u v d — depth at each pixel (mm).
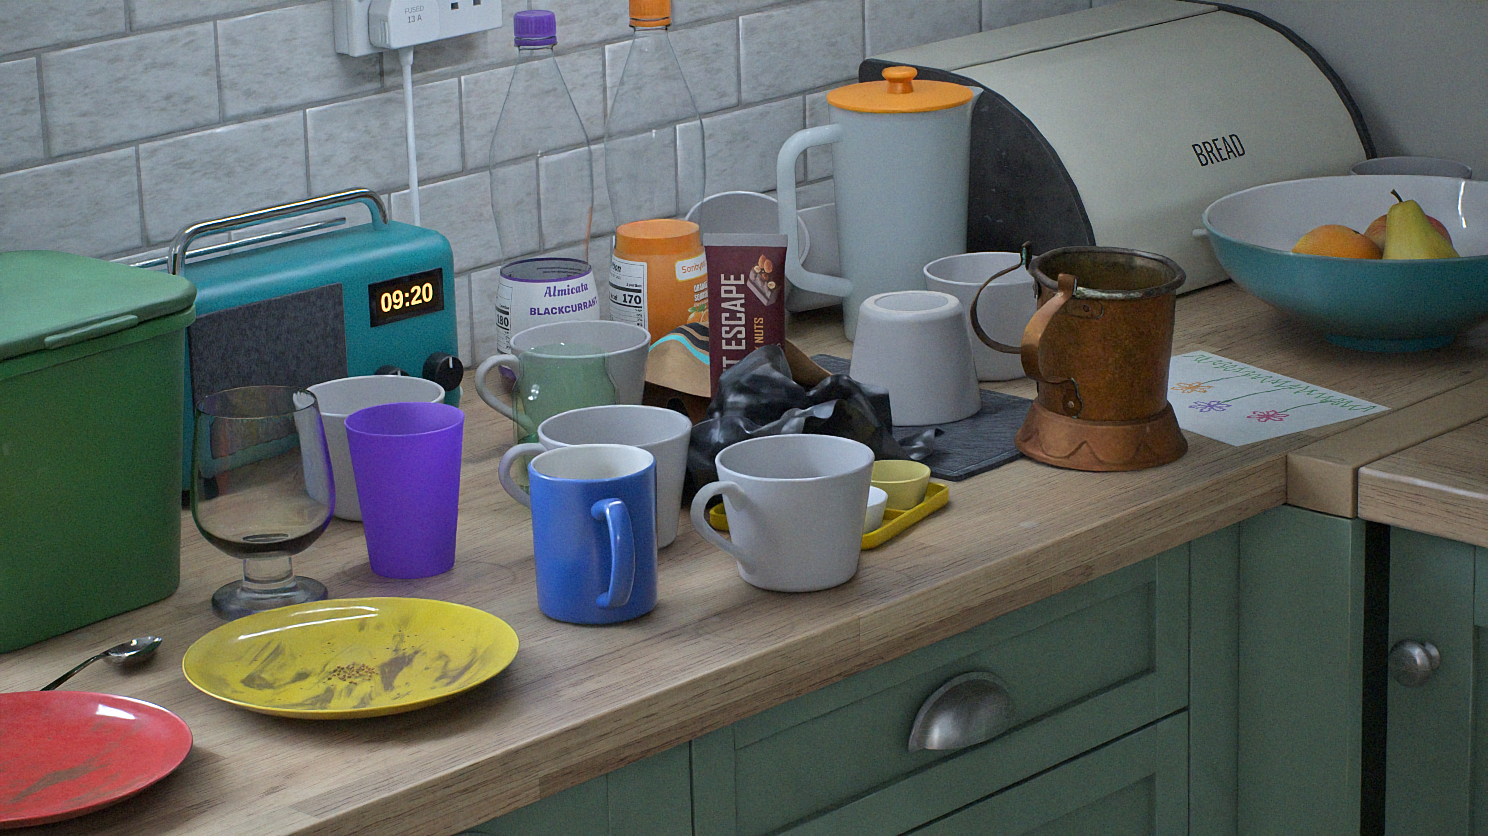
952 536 2471
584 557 2305
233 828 2024
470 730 2155
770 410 2591
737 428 2532
